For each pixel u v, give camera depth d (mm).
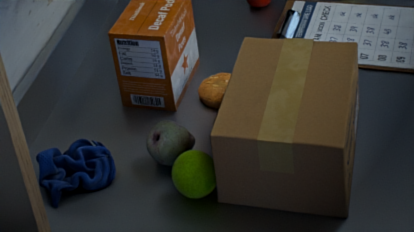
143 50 1284
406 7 1506
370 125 1226
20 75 1329
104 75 1466
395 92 1290
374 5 1536
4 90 725
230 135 1057
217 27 1558
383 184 1111
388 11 1503
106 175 1193
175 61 1315
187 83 1385
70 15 1491
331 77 1138
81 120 1352
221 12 1609
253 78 1165
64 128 1339
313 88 1121
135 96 1345
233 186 1101
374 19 1485
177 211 1123
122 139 1288
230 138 1057
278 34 1495
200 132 1273
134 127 1311
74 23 1482
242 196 1106
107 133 1308
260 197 1095
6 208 729
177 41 1321
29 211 776
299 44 1227
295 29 1496
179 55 1334
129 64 1311
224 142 1063
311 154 1025
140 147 1263
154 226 1105
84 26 1532
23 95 1277
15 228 747
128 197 1164
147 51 1282
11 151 737
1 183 719
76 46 1493
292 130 1046
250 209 1105
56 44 1404
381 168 1139
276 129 1052
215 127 1076
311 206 1073
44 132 1338
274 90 1130
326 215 1072
